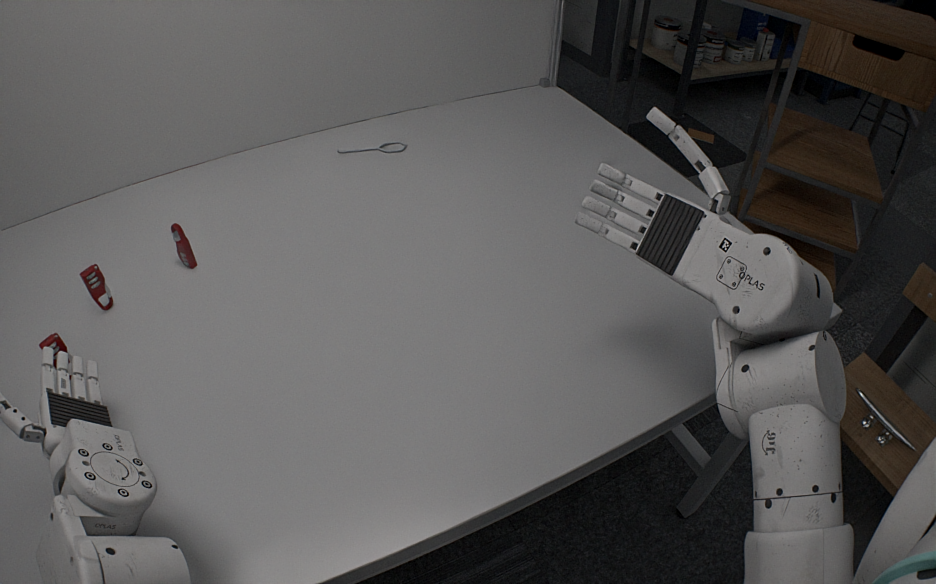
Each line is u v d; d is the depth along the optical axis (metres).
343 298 0.802
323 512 0.573
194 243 0.886
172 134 0.998
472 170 1.045
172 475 0.591
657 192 0.598
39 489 0.556
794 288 0.400
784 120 1.899
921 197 2.479
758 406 0.424
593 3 3.030
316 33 1.010
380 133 1.142
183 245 0.806
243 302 0.792
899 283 1.973
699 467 1.196
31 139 0.853
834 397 0.400
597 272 0.850
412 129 1.155
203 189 0.998
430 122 1.178
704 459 1.202
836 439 0.388
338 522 0.565
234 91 1.007
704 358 0.732
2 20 0.713
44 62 0.787
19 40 0.744
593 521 1.324
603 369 0.718
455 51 1.174
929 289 1.016
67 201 0.963
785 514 0.374
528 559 1.255
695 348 0.744
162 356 0.715
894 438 1.055
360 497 0.587
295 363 0.716
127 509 0.397
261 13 0.935
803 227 1.785
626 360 0.729
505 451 0.633
